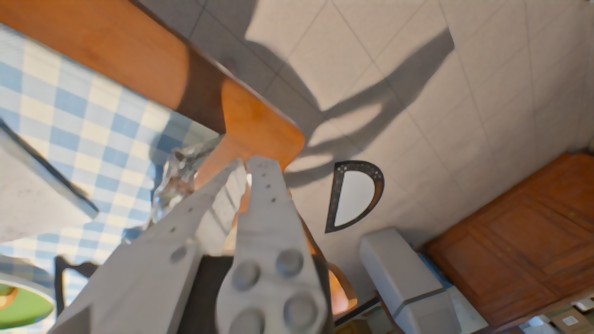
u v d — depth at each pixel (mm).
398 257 1645
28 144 165
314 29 778
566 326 1578
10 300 244
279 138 217
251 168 96
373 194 1507
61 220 202
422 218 1938
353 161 1252
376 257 1674
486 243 1924
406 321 1418
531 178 1910
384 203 1626
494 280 1787
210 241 75
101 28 134
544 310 1511
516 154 1643
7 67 134
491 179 1794
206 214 75
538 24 980
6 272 242
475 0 847
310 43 804
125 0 130
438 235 2281
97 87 153
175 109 175
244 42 751
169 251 54
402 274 1537
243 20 711
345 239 1836
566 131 1610
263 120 201
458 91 1117
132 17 134
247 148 216
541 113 1400
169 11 652
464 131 1328
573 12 984
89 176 194
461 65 1022
